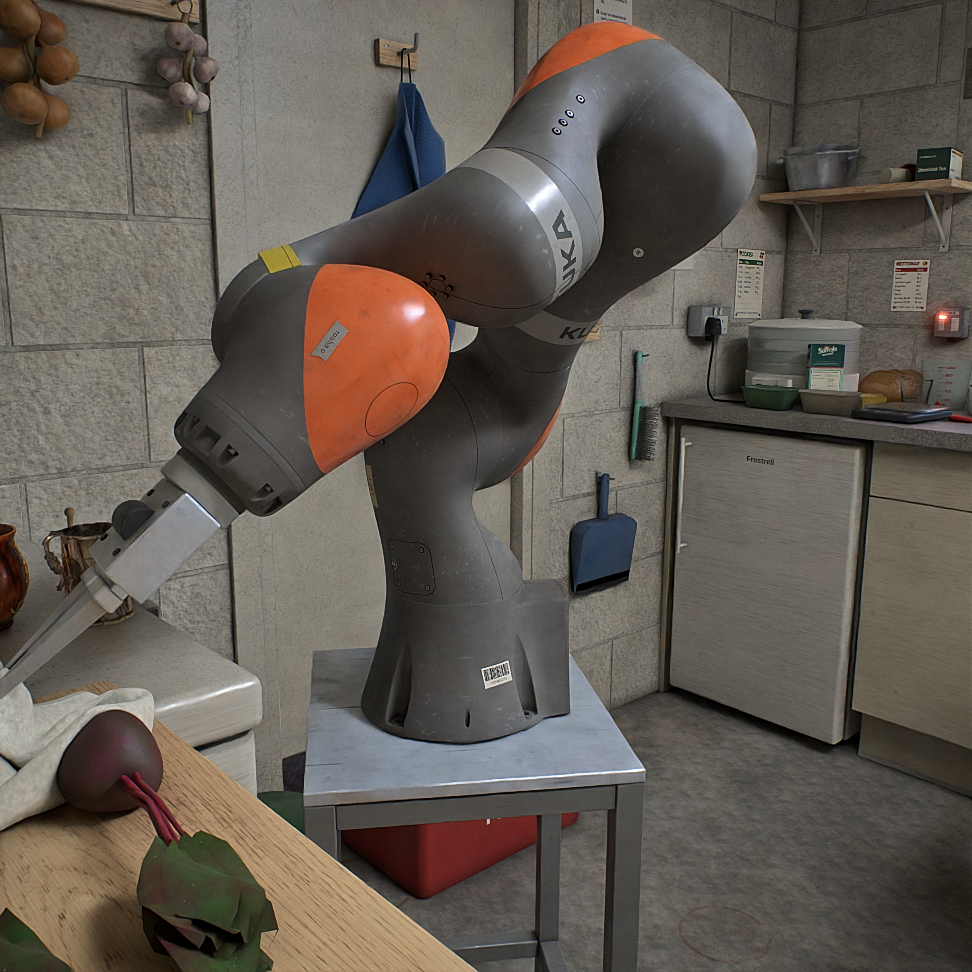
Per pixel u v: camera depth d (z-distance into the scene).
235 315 0.692
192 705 0.894
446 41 2.145
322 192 1.995
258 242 1.871
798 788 2.409
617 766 1.065
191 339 1.822
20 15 1.437
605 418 2.648
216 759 0.918
